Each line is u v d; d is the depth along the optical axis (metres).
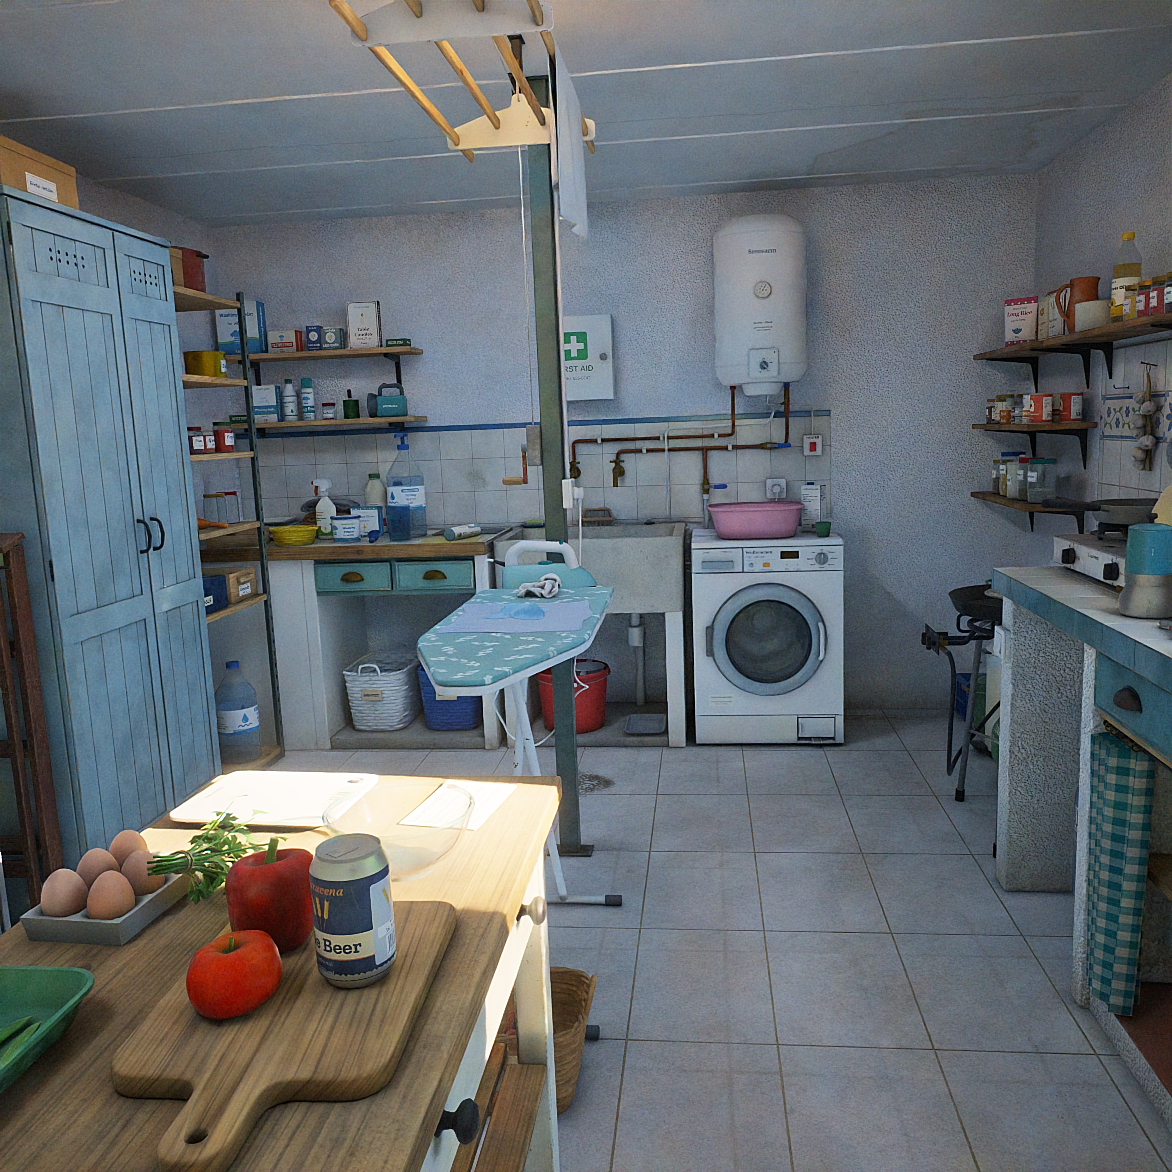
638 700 4.742
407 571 4.203
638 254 4.484
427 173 3.865
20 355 2.598
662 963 2.546
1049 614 2.337
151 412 3.189
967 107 3.301
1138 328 2.918
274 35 2.486
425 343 4.655
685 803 3.611
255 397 4.638
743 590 4.106
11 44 2.476
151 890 1.043
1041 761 2.781
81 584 2.813
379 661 4.816
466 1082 0.952
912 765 3.907
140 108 2.984
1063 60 2.893
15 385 2.610
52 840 2.743
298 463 4.802
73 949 0.979
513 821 1.255
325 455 4.781
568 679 3.119
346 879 0.830
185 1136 0.681
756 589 4.053
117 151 3.413
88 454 2.858
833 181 4.232
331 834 1.237
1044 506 2.437
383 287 4.635
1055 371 4.076
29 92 2.813
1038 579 2.576
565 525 3.059
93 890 0.990
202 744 3.465
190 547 3.413
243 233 4.669
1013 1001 2.322
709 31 2.570
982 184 4.279
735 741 4.205
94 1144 0.705
